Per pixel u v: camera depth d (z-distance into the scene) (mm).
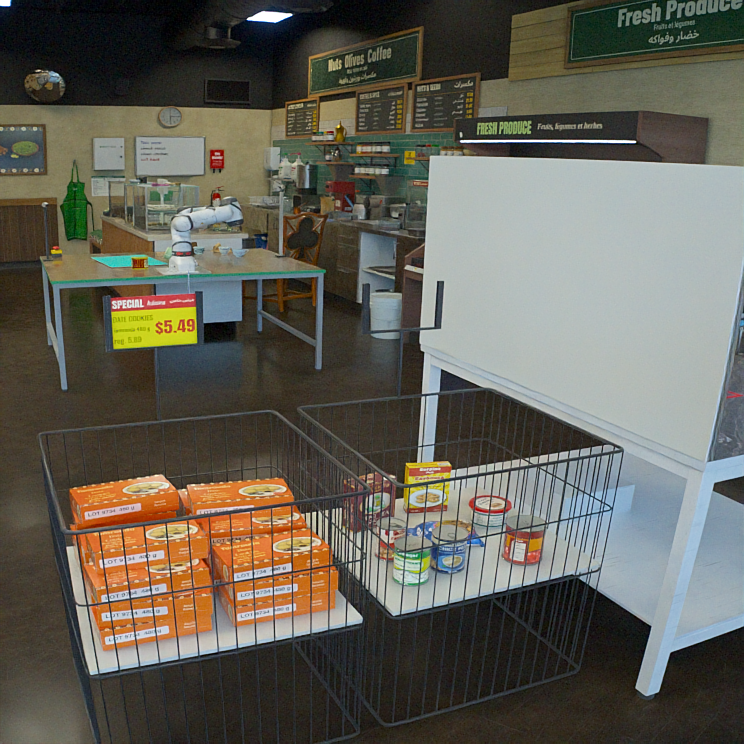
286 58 9819
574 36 5102
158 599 1600
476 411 4491
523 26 5601
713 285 1663
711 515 2688
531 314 2249
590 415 2085
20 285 8447
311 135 9303
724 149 4224
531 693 2039
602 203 1933
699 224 1673
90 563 1629
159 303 1921
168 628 1625
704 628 1995
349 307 7521
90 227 10024
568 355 2128
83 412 4265
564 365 2147
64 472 3438
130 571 1605
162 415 4263
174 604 1528
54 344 4983
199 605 1627
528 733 1878
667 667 2148
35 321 6588
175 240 4700
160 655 1573
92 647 1585
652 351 1850
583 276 2034
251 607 1691
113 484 1913
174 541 1637
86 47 9255
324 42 8744
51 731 1814
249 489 1917
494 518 2198
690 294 1724
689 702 1990
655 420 1866
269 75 10299
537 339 2239
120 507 1830
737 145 4141
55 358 5387
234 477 3466
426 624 2373
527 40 5575
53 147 9504
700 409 1737
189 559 1663
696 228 1682
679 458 1817
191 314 1962
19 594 2431
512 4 5685
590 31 4959
